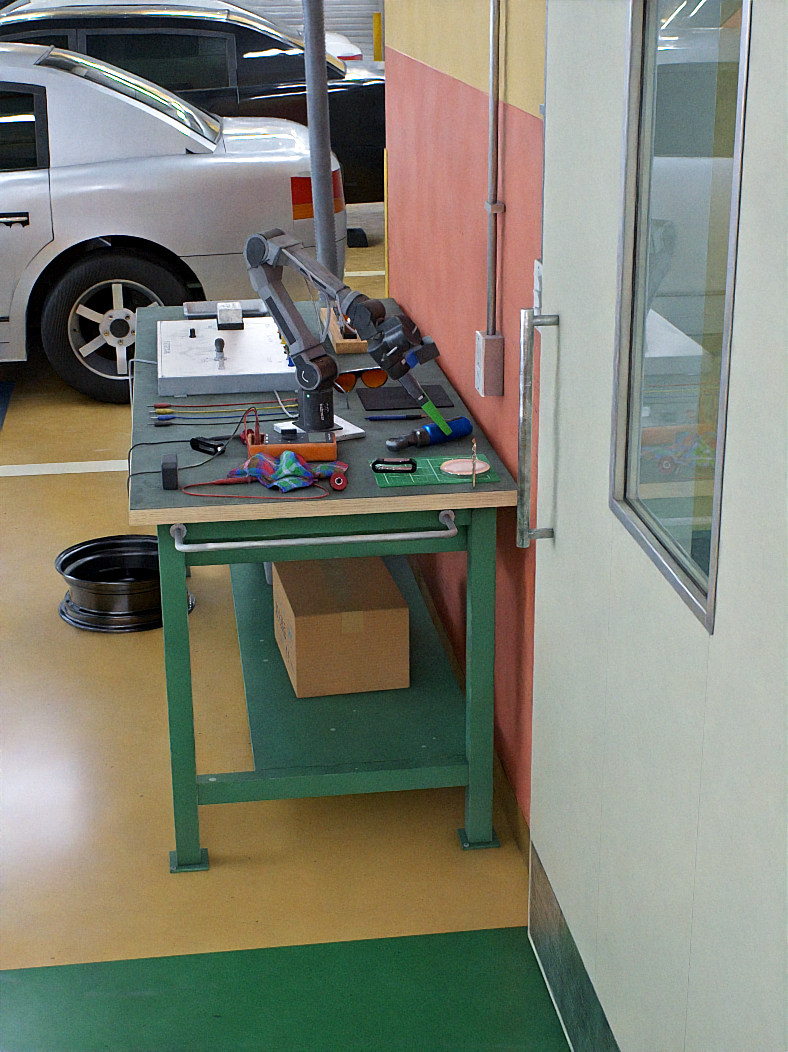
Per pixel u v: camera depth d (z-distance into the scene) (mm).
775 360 1703
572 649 2674
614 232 2289
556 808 2857
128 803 3694
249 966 3106
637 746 2313
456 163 3802
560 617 2747
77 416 6654
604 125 2311
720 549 1909
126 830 3583
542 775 2957
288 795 3416
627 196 2227
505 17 3194
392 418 3668
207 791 3388
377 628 3733
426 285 4343
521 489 2729
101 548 4869
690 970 2117
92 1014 2972
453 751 3502
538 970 3086
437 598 4444
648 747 2257
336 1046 2881
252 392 3901
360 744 3536
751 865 1861
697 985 2090
